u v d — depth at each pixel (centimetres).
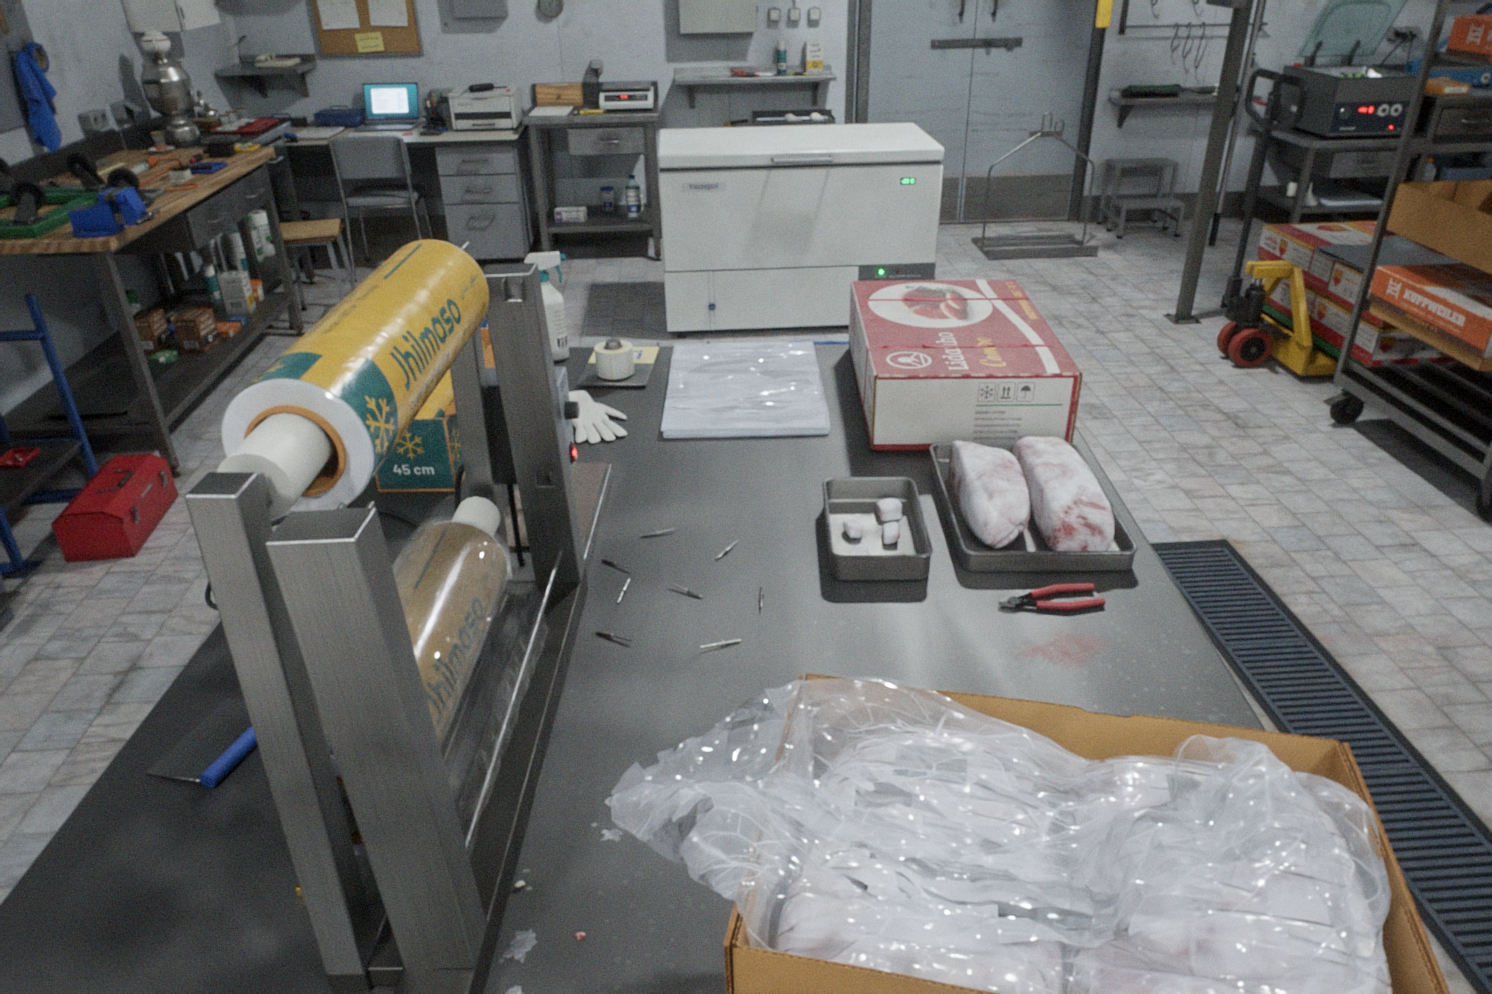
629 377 241.0
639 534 181.5
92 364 429.2
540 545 155.9
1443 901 215.8
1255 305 457.3
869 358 207.9
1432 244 350.2
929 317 227.8
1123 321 524.0
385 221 660.8
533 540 155.5
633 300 562.9
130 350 362.2
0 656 292.9
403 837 92.0
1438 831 230.6
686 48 625.2
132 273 486.8
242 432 90.2
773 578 168.8
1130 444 401.7
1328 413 424.4
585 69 626.7
